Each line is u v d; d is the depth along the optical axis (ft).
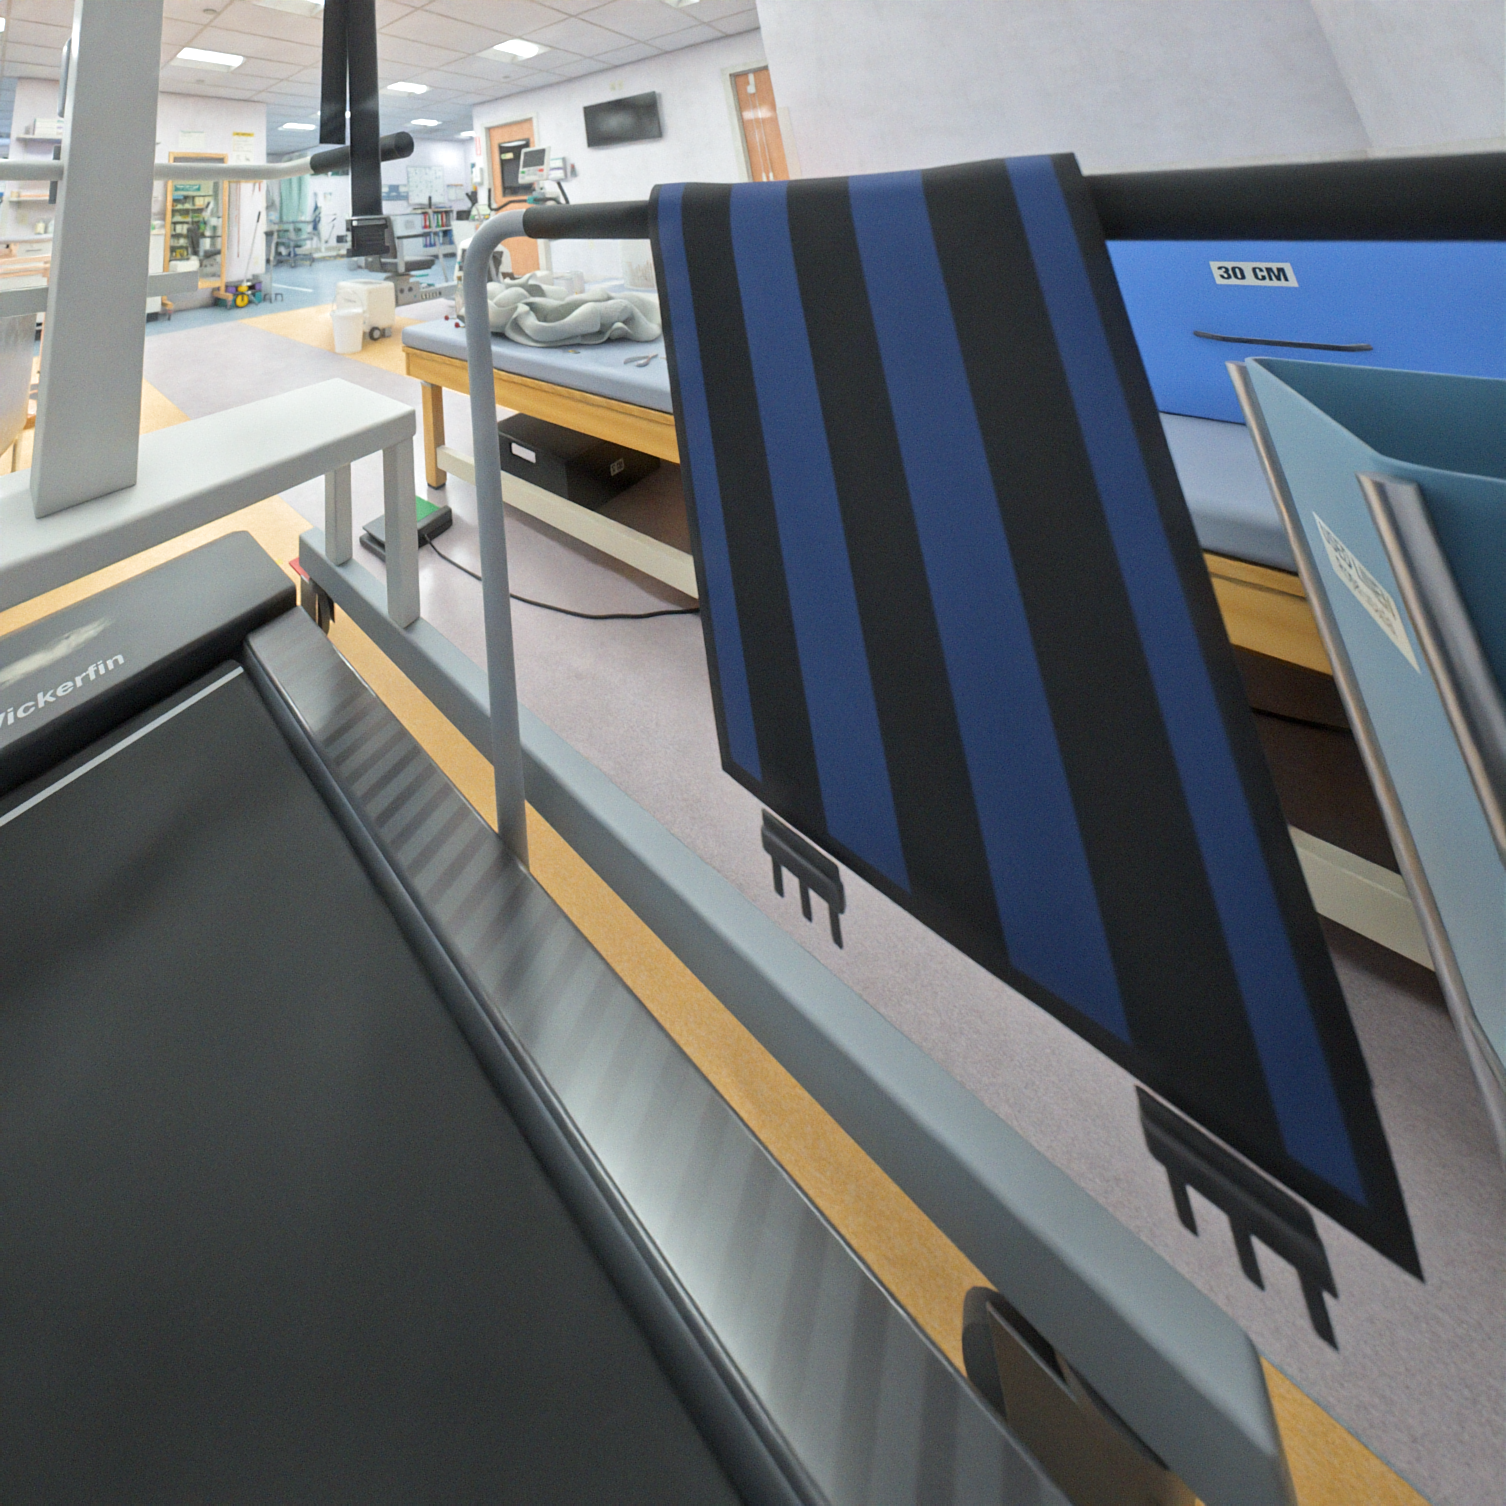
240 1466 0.995
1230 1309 1.356
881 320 1.278
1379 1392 1.256
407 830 1.977
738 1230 1.177
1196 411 2.714
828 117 7.001
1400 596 1.247
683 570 3.645
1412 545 1.123
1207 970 0.889
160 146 19.125
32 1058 1.502
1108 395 1.016
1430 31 3.393
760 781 1.388
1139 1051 0.930
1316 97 4.417
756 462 1.452
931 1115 1.302
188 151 19.748
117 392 2.459
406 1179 1.282
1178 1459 1.008
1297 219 0.915
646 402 3.725
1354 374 1.728
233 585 3.248
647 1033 1.463
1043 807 1.030
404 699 3.190
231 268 19.982
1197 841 0.906
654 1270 1.146
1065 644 1.030
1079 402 1.042
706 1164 1.260
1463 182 0.815
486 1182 1.272
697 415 1.581
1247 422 1.868
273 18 13.113
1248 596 1.963
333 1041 1.503
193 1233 1.228
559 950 1.636
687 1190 1.228
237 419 3.184
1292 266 2.552
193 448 2.805
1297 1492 1.165
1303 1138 0.817
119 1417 1.042
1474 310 2.233
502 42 16.002
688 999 1.932
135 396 2.503
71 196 2.485
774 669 1.380
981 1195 1.215
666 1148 1.284
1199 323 2.731
